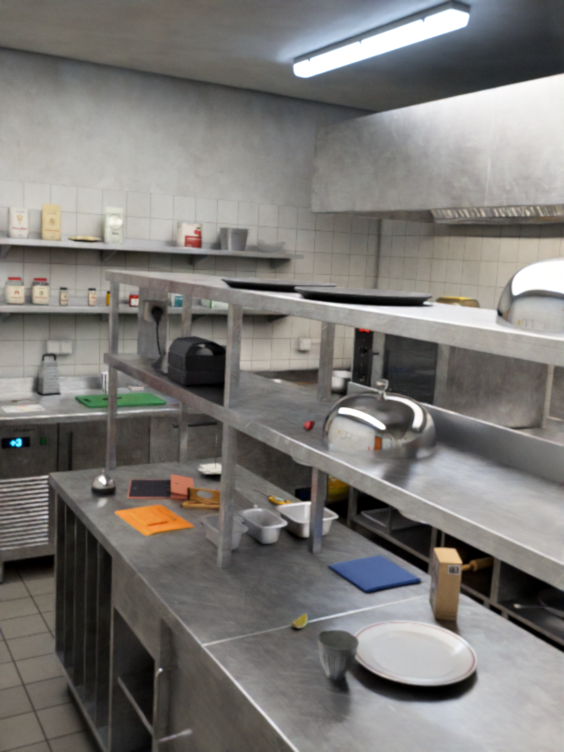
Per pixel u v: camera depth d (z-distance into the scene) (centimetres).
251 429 195.0
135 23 362.0
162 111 470.4
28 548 404.4
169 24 360.6
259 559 225.1
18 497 397.5
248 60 420.2
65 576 290.8
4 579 410.4
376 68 422.4
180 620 185.7
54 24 371.1
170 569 214.7
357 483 155.7
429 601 202.2
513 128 313.3
